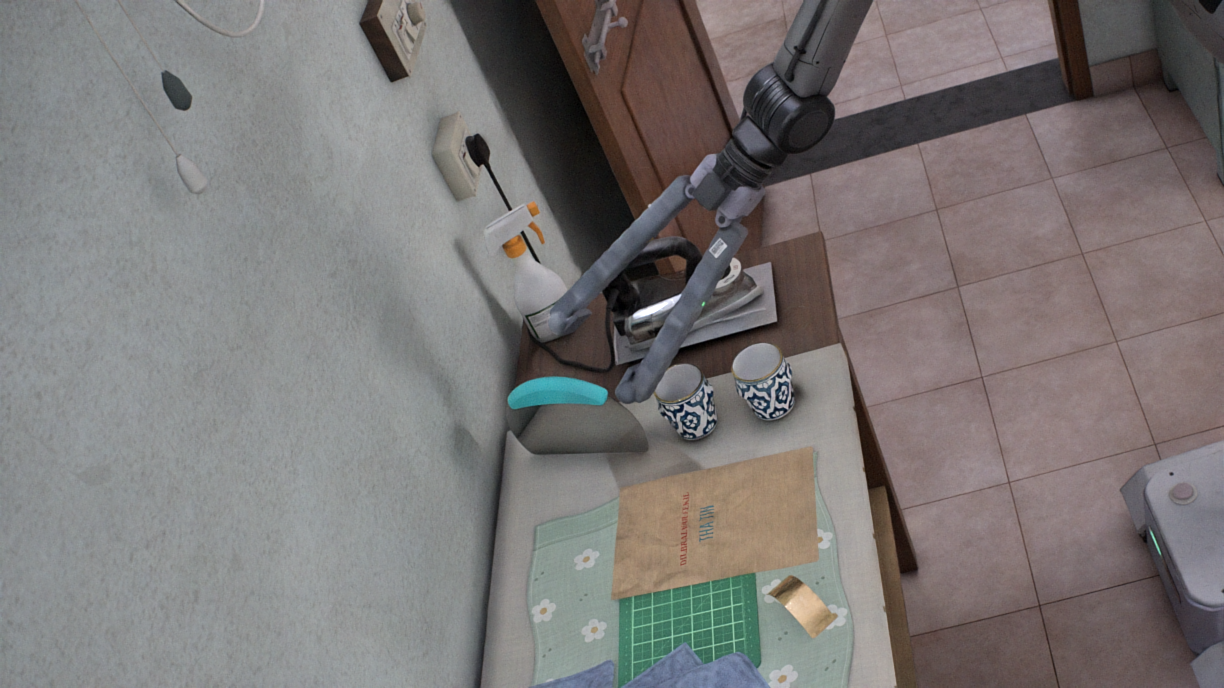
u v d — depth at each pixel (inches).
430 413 65.37
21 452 35.09
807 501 62.76
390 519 57.91
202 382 45.57
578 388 65.89
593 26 89.69
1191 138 121.14
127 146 44.04
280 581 47.42
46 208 38.73
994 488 99.70
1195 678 82.55
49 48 40.50
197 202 48.01
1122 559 91.15
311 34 61.69
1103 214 117.61
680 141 107.79
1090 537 93.46
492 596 65.40
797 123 57.91
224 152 50.90
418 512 61.01
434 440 65.01
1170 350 103.41
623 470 68.64
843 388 67.82
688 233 105.10
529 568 65.79
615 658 59.87
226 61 52.63
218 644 42.39
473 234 78.15
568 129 106.56
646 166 96.46
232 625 43.53
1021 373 107.18
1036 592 91.74
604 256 64.34
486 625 65.31
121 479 39.49
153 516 40.68
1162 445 97.02
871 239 125.89
